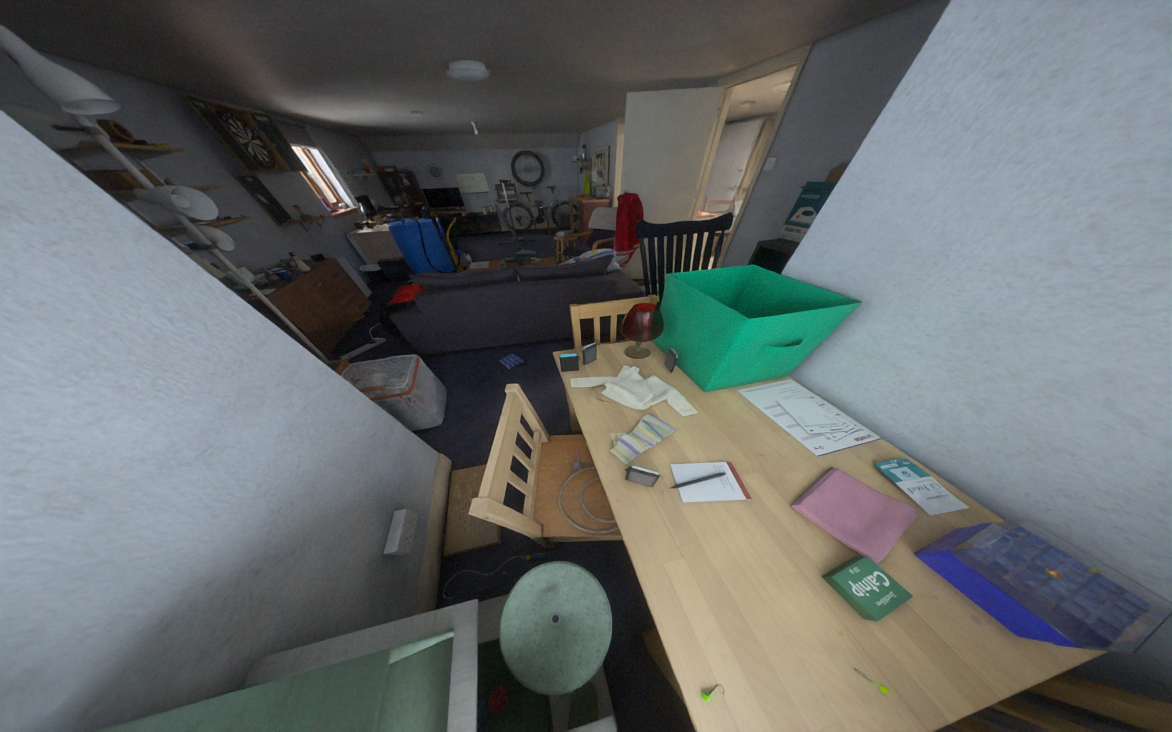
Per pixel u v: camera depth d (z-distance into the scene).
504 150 5.479
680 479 0.622
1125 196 0.370
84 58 1.443
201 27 1.189
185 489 0.420
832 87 1.539
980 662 0.390
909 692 0.370
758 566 0.490
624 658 0.840
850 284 0.699
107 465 0.354
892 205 0.587
